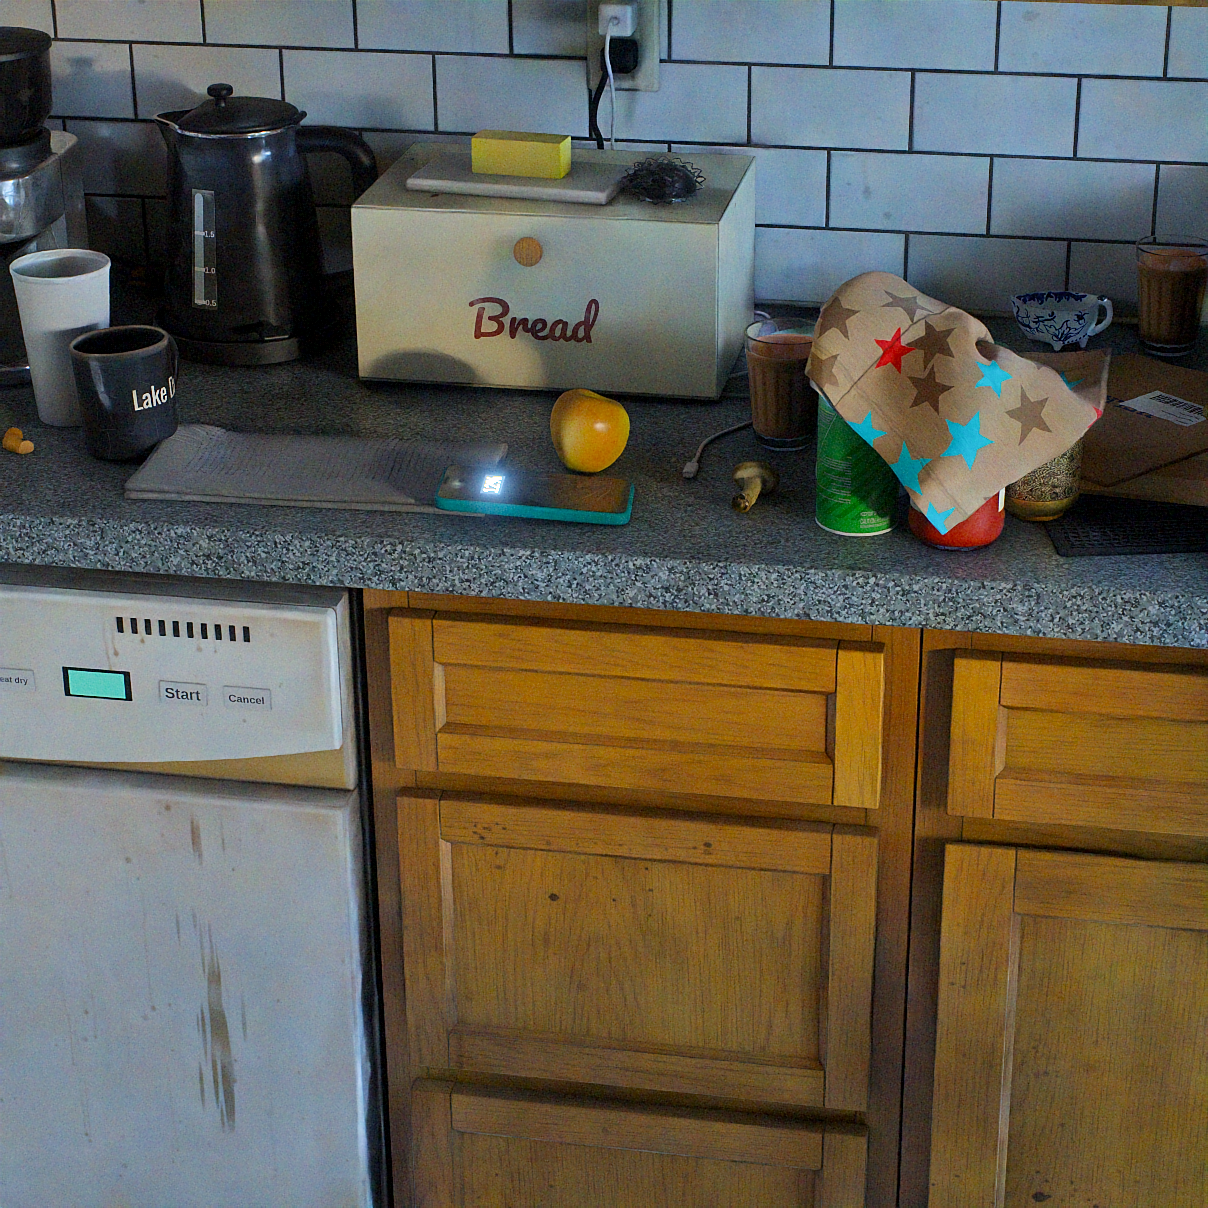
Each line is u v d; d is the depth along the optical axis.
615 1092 2.389
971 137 2.597
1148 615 2.075
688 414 2.424
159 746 2.289
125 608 2.240
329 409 2.445
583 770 2.239
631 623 2.200
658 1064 2.343
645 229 2.379
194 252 2.533
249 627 2.225
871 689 2.159
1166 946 2.210
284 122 2.513
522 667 2.211
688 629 2.187
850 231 2.659
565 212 2.401
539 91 2.660
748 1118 2.360
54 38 2.737
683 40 2.612
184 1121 2.461
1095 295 2.578
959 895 2.219
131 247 2.811
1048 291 2.593
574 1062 2.359
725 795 2.224
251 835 2.321
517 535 2.179
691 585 2.139
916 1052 2.313
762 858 2.241
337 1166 2.448
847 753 2.186
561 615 2.209
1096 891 2.194
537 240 2.402
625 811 2.257
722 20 2.597
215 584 2.265
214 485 2.253
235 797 2.313
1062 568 2.109
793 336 2.346
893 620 2.118
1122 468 2.269
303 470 2.286
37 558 2.243
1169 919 2.191
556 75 2.651
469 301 2.438
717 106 2.632
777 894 2.260
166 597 2.242
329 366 2.550
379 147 2.715
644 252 2.388
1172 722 2.129
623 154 2.574
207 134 2.493
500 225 2.403
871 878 2.228
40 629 2.264
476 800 2.277
